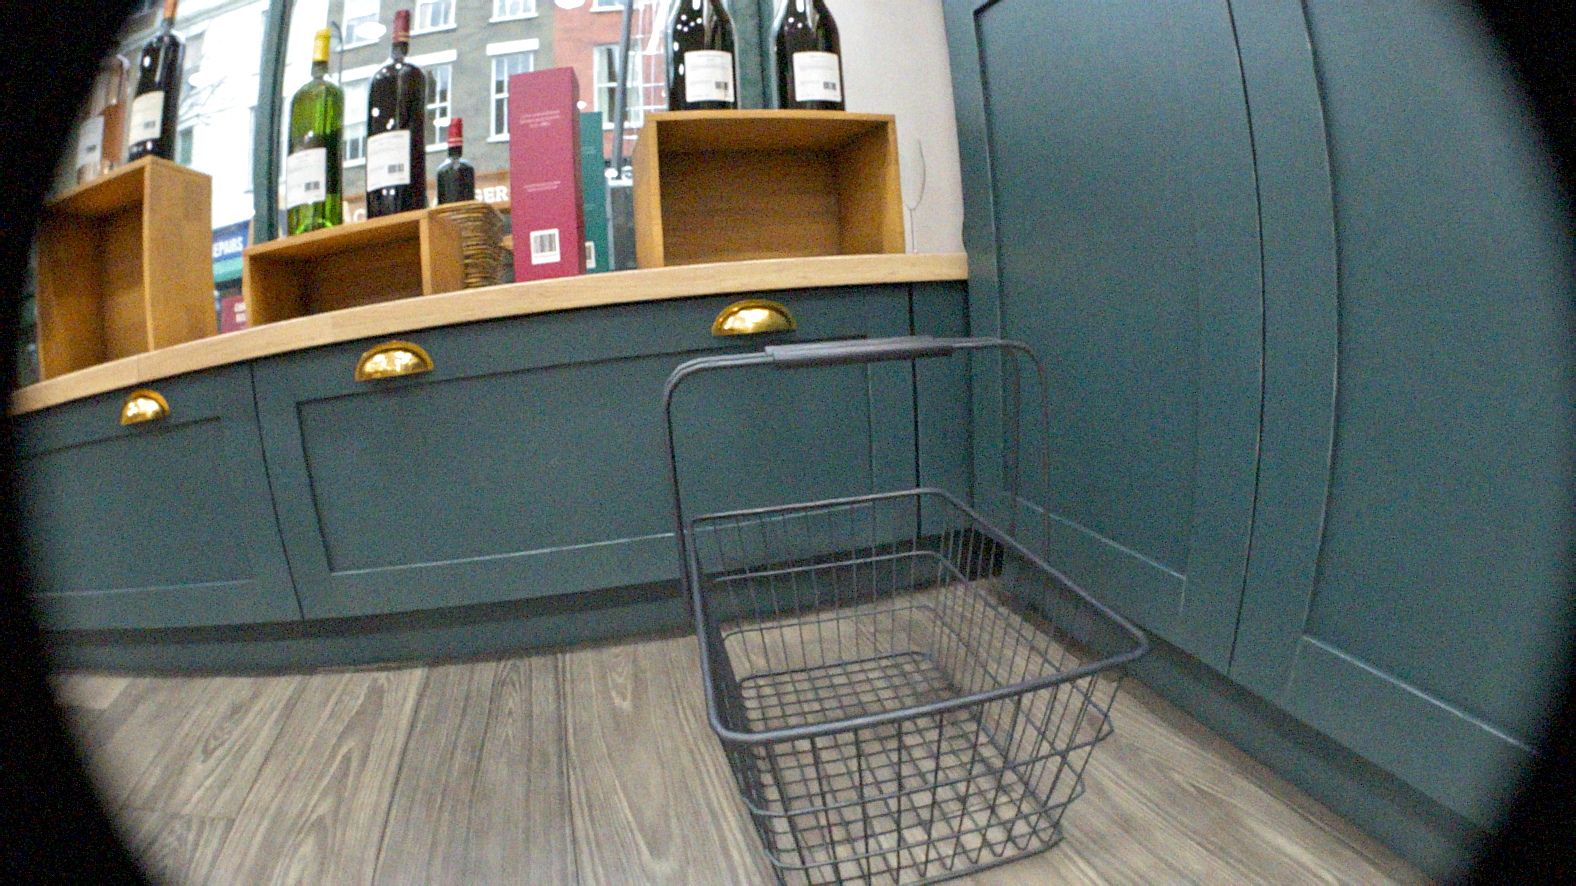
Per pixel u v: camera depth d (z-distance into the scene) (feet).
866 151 3.464
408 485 2.512
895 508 2.712
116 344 2.600
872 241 3.568
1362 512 1.267
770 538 2.971
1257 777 1.652
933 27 5.155
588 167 3.911
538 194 3.063
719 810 1.872
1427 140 0.930
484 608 2.819
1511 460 0.859
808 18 3.148
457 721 2.296
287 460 2.305
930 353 1.794
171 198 2.281
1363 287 1.196
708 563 2.911
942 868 1.573
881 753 2.115
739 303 2.748
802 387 2.920
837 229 3.956
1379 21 0.937
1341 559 1.332
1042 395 1.885
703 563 2.905
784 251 3.881
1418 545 1.106
